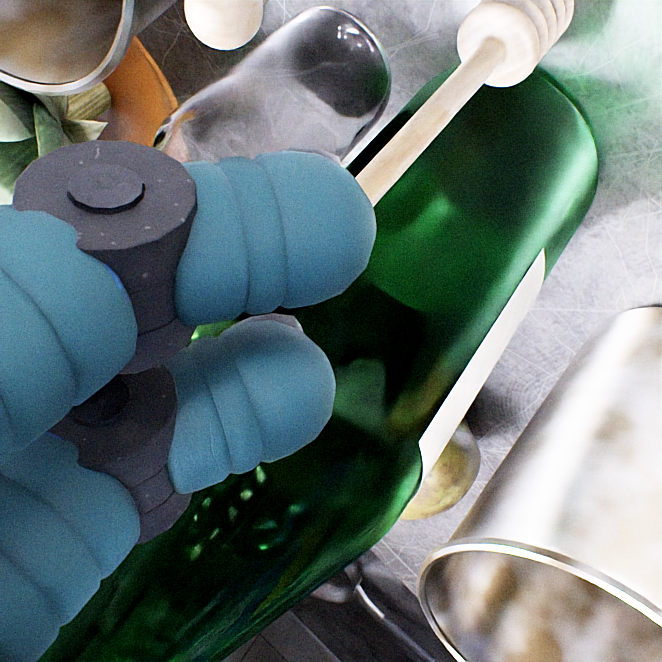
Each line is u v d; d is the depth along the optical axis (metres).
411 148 0.178
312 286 0.078
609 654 0.249
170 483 0.085
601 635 0.254
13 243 0.066
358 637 2.180
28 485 0.075
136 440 0.079
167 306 0.075
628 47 0.221
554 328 0.292
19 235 0.067
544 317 0.291
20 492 0.075
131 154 0.076
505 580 0.258
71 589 0.075
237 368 0.085
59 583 0.074
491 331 0.196
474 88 0.197
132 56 0.314
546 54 0.233
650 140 0.233
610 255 0.262
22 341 0.063
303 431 0.087
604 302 0.274
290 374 0.086
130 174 0.073
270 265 0.075
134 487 0.081
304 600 2.213
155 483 0.083
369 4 0.251
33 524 0.074
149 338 0.076
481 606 0.251
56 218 0.069
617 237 0.257
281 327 0.090
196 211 0.073
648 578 0.193
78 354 0.067
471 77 0.197
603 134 0.239
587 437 0.224
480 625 0.249
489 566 0.255
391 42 0.255
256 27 0.141
